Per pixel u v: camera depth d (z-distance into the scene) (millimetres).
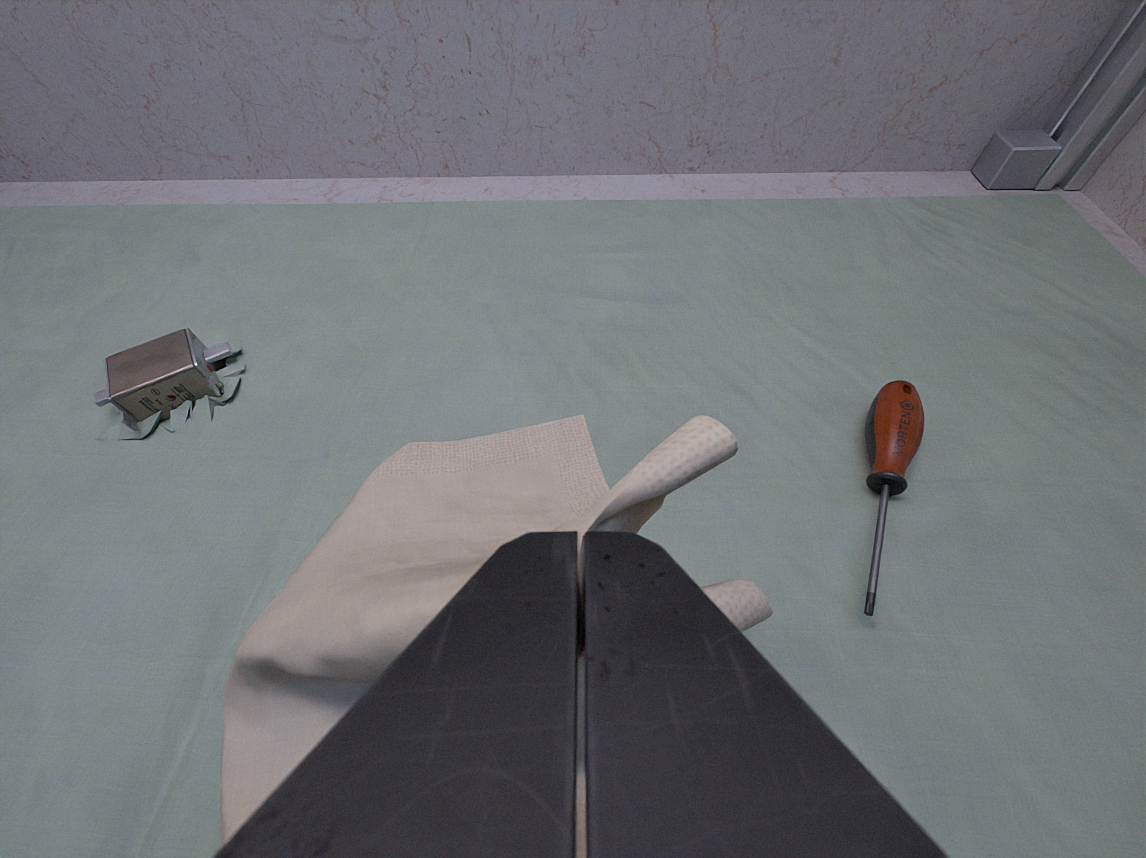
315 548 237
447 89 426
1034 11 362
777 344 329
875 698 204
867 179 453
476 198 462
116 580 249
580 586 88
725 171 469
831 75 401
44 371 343
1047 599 225
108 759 202
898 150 445
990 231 396
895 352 321
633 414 299
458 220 438
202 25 398
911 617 223
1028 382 301
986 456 271
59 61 425
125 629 234
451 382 321
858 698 204
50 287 403
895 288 359
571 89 420
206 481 282
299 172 494
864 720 200
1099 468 264
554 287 376
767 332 337
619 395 308
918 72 396
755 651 68
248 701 199
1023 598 225
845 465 271
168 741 202
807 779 51
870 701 204
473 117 443
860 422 288
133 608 240
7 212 481
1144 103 372
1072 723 196
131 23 400
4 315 383
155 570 251
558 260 396
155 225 455
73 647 230
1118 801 181
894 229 403
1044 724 196
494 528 240
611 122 439
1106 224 396
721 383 311
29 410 321
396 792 50
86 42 413
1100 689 203
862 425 287
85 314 379
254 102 443
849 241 396
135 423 297
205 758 197
